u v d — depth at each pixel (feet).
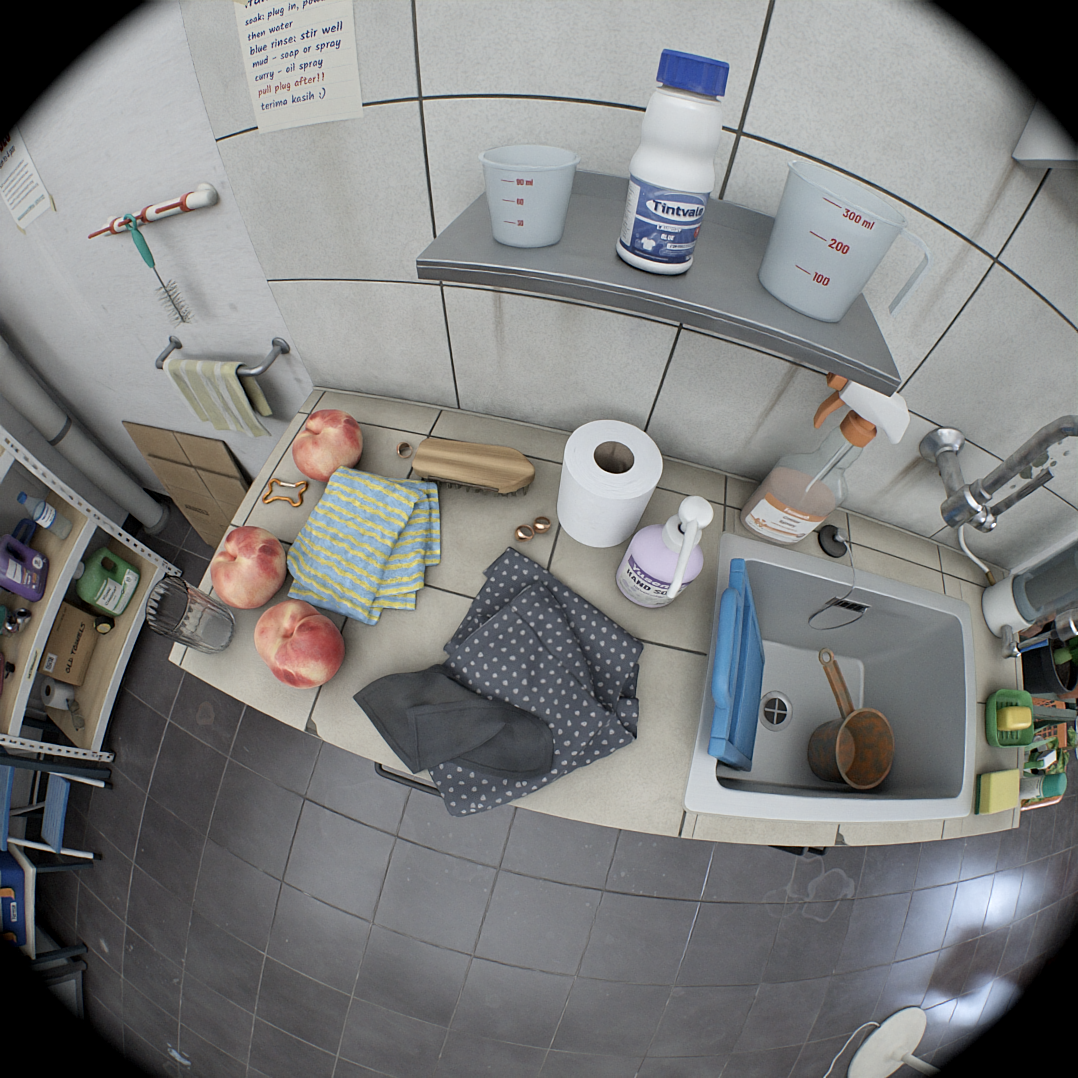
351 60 0.648
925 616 1.642
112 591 3.485
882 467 1.483
